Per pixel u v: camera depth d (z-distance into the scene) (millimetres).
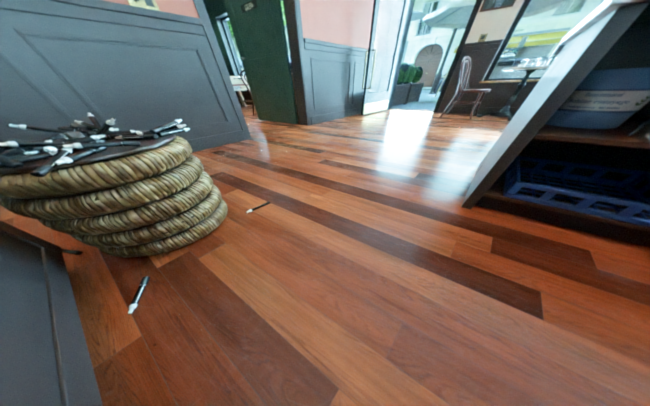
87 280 595
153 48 1288
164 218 584
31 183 389
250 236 747
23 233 512
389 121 2829
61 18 999
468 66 2706
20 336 294
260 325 468
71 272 624
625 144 502
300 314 487
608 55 648
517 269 581
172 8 1267
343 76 2812
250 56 2516
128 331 465
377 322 465
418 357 404
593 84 576
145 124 1440
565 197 738
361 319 472
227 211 903
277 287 554
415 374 381
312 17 2022
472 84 2952
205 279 585
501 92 2831
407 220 803
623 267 576
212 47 1513
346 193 1016
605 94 566
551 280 547
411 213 844
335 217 836
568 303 490
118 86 1253
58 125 1150
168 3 1244
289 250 677
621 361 388
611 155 786
